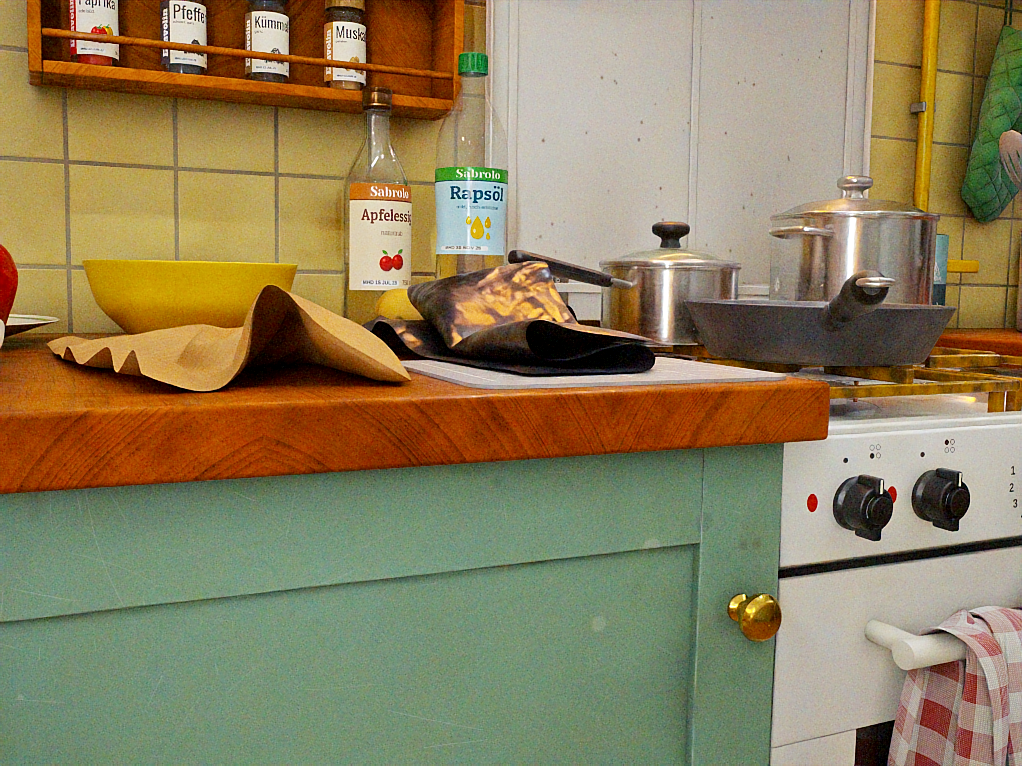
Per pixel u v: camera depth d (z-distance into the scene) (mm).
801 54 1391
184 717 568
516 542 638
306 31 1119
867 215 1160
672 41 1302
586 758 686
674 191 1322
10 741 530
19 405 491
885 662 805
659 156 1308
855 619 787
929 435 806
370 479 592
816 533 758
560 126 1244
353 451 544
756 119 1368
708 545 702
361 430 545
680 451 684
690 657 714
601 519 663
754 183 1376
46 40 1012
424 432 561
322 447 537
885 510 737
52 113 1030
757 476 715
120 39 976
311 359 734
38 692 534
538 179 1237
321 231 1159
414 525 607
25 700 532
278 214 1137
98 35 968
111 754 553
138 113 1064
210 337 688
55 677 537
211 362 657
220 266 897
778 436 668
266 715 588
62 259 1047
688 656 715
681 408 632
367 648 611
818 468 758
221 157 1104
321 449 537
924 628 756
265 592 580
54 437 480
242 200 1118
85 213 1052
